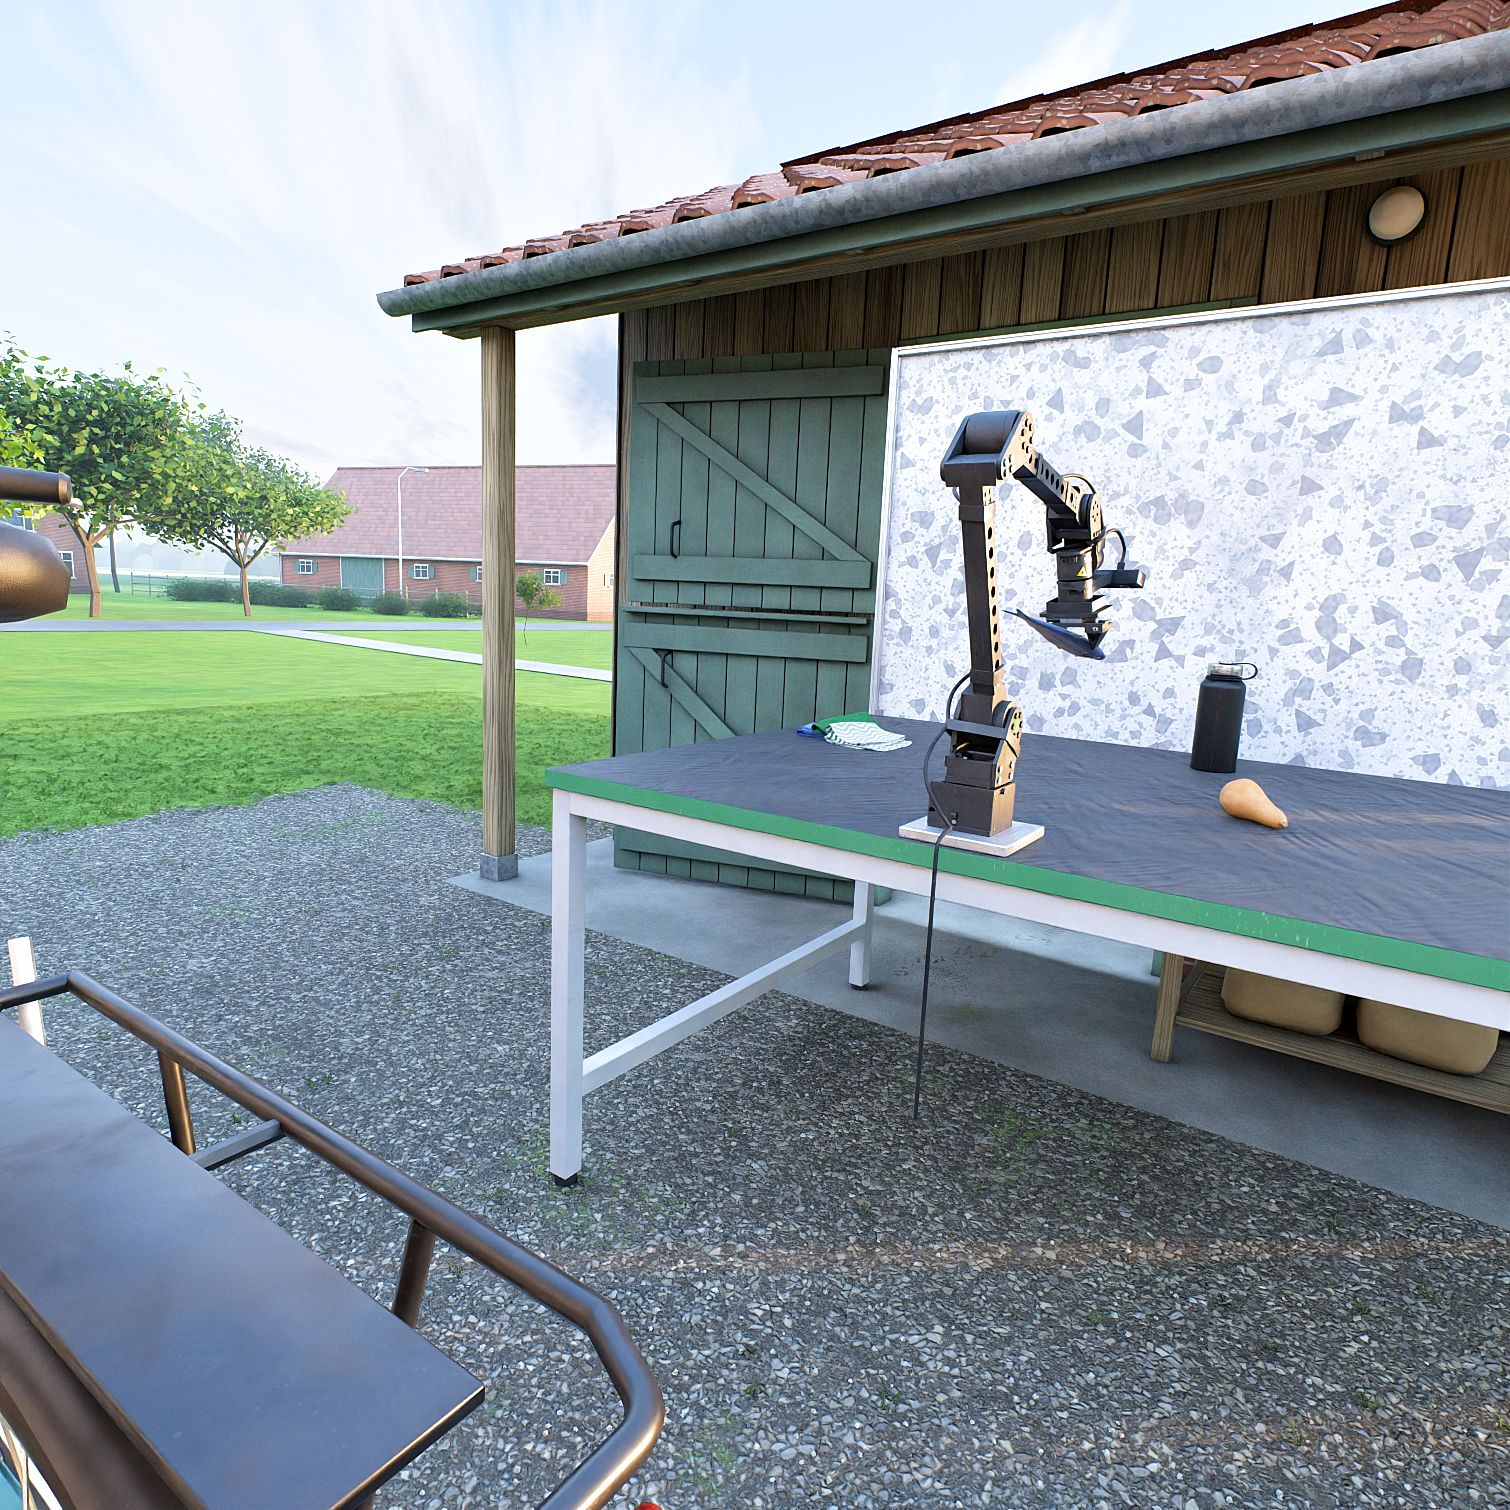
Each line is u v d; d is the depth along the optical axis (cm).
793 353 342.1
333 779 549.3
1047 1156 205.5
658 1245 172.2
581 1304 27.2
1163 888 117.1
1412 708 204.9
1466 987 100.2
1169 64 406.6
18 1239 29.0
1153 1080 240.0
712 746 208.4
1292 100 178.7
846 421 338.1
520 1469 127.5
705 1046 248.1
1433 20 214.9
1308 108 178.5
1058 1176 198.5
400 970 287.3
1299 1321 160.7
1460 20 212.7
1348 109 176.3
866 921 282.5
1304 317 207.9
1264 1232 183.5
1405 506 201.6
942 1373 146.5
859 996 282.5
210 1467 21.9
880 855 137.2
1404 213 242.5
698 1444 132.5
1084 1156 206.2
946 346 252.5
